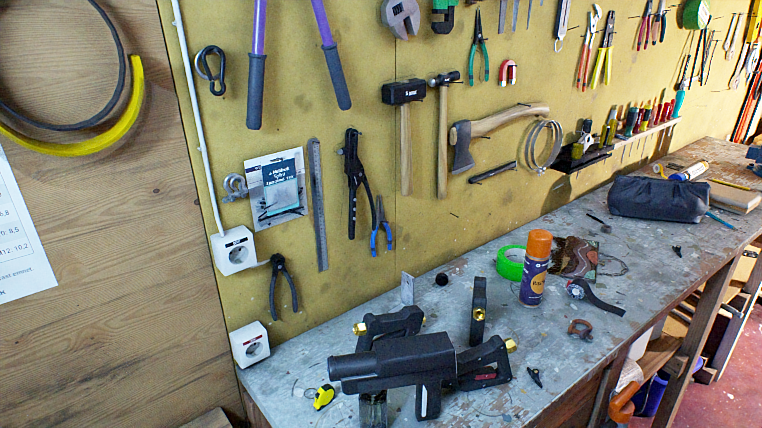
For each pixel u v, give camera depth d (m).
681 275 1.340
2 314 0.747
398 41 1.012
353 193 1.057
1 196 0.689
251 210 0.948
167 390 0.986
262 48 0.805
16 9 0.624
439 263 1.394
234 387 1.093
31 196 0.712
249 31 0.816
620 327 1.159
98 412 0.909
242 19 0.802
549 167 1.566
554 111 1.463
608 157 1.642
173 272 0.896
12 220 0.708
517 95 1.324
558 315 1.200
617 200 1.619
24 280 0.747
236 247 0.929
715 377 2.248
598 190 1.819
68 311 0.806
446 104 1.143
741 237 1.510
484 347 0.968
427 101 1.127
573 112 1.530
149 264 0.862
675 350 1.714
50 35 0.655
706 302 1.616
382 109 1.054
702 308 1.632
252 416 1.103
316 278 1.122
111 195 0.779
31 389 0.817
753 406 2.128
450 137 1.207
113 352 0.883
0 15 0.617
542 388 1.001
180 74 0.775
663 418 1.880
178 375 0.988
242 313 1.029
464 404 0.969
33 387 0.818
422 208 1.258
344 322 1.189
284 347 1.116
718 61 2.087
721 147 2.191
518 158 1.440
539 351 1.094
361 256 1.186
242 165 0.900
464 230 1.409
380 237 1.202
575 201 1.742
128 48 0.717
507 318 1.193
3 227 0.704
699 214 1.571
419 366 0.840
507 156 1.402
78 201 0.753
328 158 1.015
